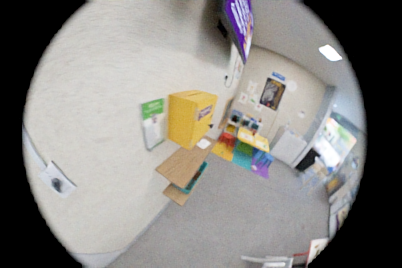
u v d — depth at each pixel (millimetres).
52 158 62
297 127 1864
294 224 721
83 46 56
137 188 439
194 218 1038
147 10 102
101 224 218
